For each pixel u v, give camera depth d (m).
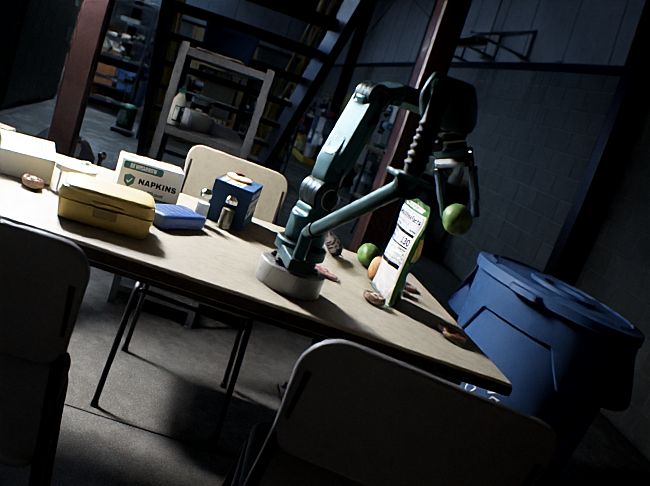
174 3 3.687
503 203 6.029
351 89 13.909
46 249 0.804
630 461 3.174
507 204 5.942
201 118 2.819
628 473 2.993
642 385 3.518
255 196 1.718
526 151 5.779
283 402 0.854
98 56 2.186
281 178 2.219
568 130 5.086
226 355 2.807
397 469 0.838
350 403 0.818
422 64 2.077
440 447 0.802
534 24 6.333
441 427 0.789
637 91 4.049
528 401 1.906
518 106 6.126
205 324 3.064
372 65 12.574
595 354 1.781
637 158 4.052
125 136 8.148
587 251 4.459
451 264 6.893
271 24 19.225
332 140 1.247
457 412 0.773
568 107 5.150
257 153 5.913
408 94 1.237
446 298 5.451
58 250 0.804
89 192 1.266
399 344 1.230
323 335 1.224
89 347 2.467
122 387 2.266
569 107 5.133
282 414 0.859
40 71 8.273
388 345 1.222
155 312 3.004
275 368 2.844
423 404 0.784
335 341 0.795
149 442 2.000
